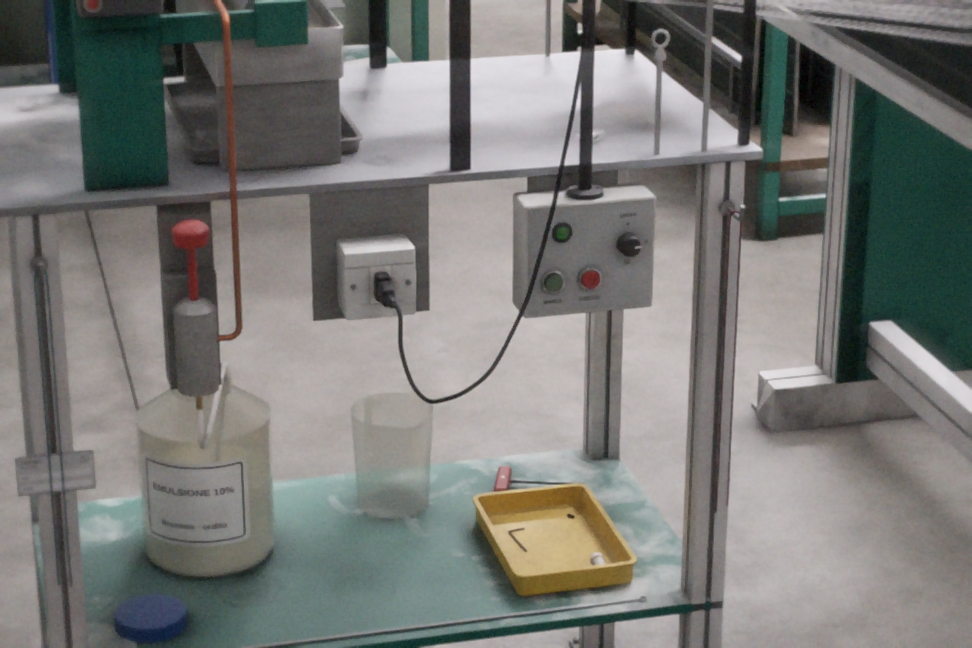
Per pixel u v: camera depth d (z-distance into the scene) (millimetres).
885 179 3952
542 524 2979
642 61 2951
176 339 2437
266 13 2391
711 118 2692
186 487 2786
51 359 2442
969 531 3714
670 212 5309
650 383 4312
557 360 4422
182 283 2449
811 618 3430
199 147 2556
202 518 2802
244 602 2780
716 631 2808
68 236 5128
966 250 4051
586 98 2452
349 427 4109
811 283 4847
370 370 4370
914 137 3936
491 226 5206
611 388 3147
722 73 5471
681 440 4059
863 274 4013
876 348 4031
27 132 2625
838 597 3494
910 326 4080
